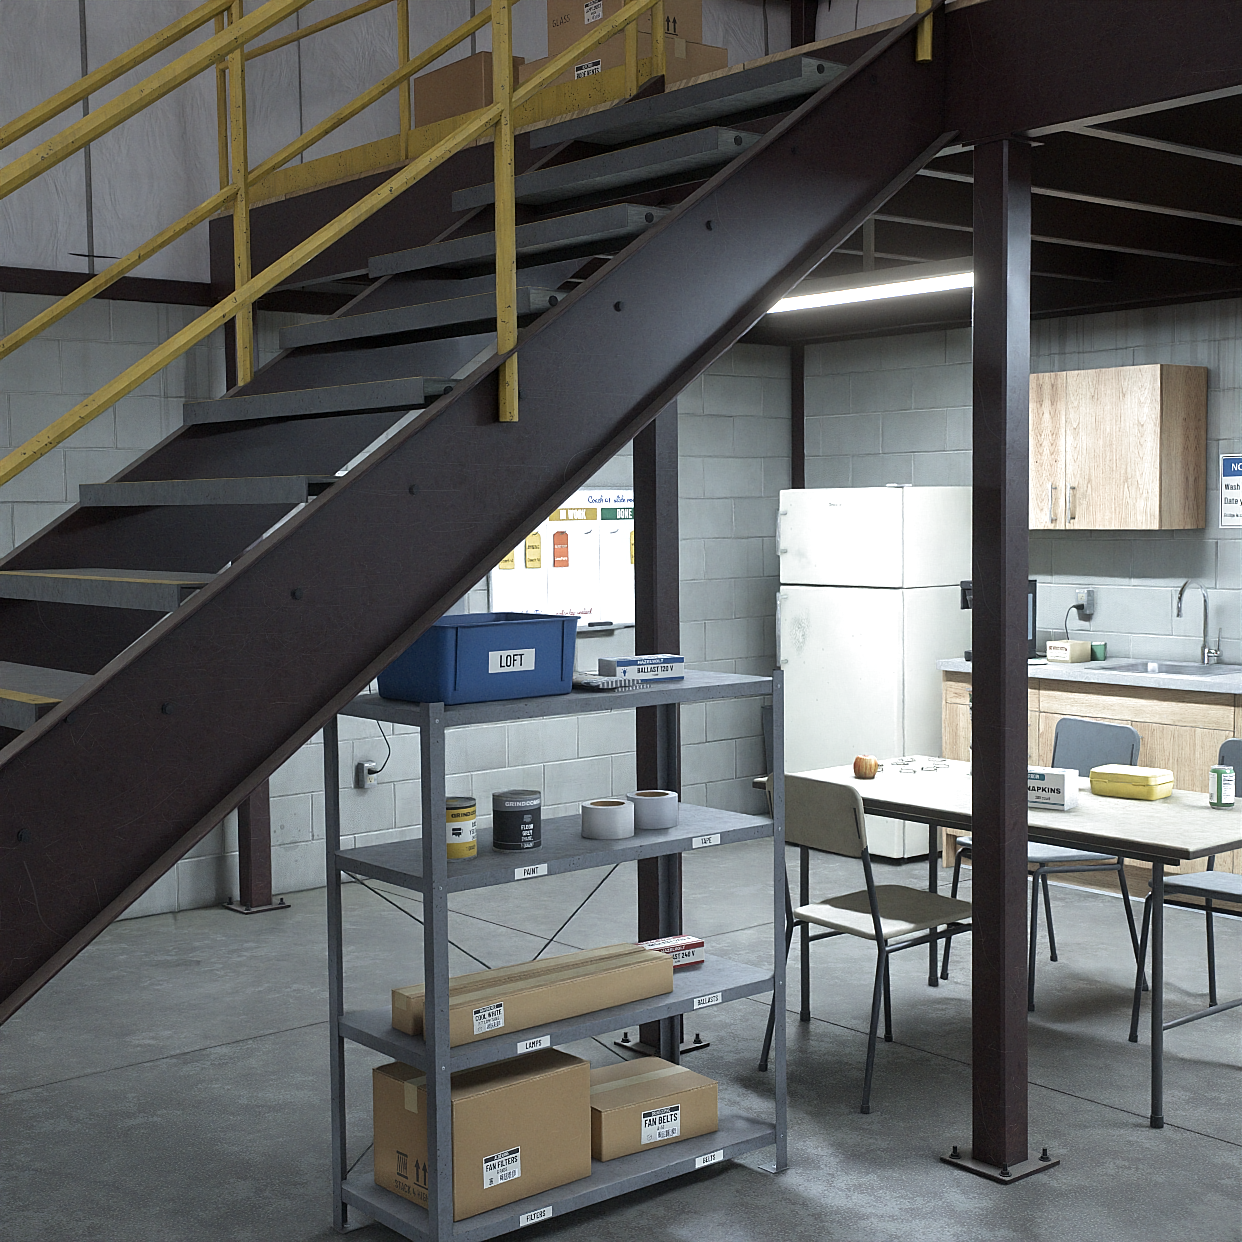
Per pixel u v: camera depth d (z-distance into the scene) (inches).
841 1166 169.26
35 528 262.60
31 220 266.80
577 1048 206.71
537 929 264.94
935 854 230.21
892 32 160.09
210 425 161.97
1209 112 189.55
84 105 272.05
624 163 156.97
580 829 163.43
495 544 134.87
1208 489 289.79
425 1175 149.76
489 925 267.85
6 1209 161.81
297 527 121.92
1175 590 295.25
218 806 120.73
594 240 160.25
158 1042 211.37
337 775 154.58
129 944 259.25
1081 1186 163.96
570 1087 154.85
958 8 163.62
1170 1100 187.13
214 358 279.59
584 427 139.85
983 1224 155.55
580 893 289.18
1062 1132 177.89
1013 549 164.01
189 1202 162.61
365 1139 177.96
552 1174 153.91
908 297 335.10
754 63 184.02
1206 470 289.73
